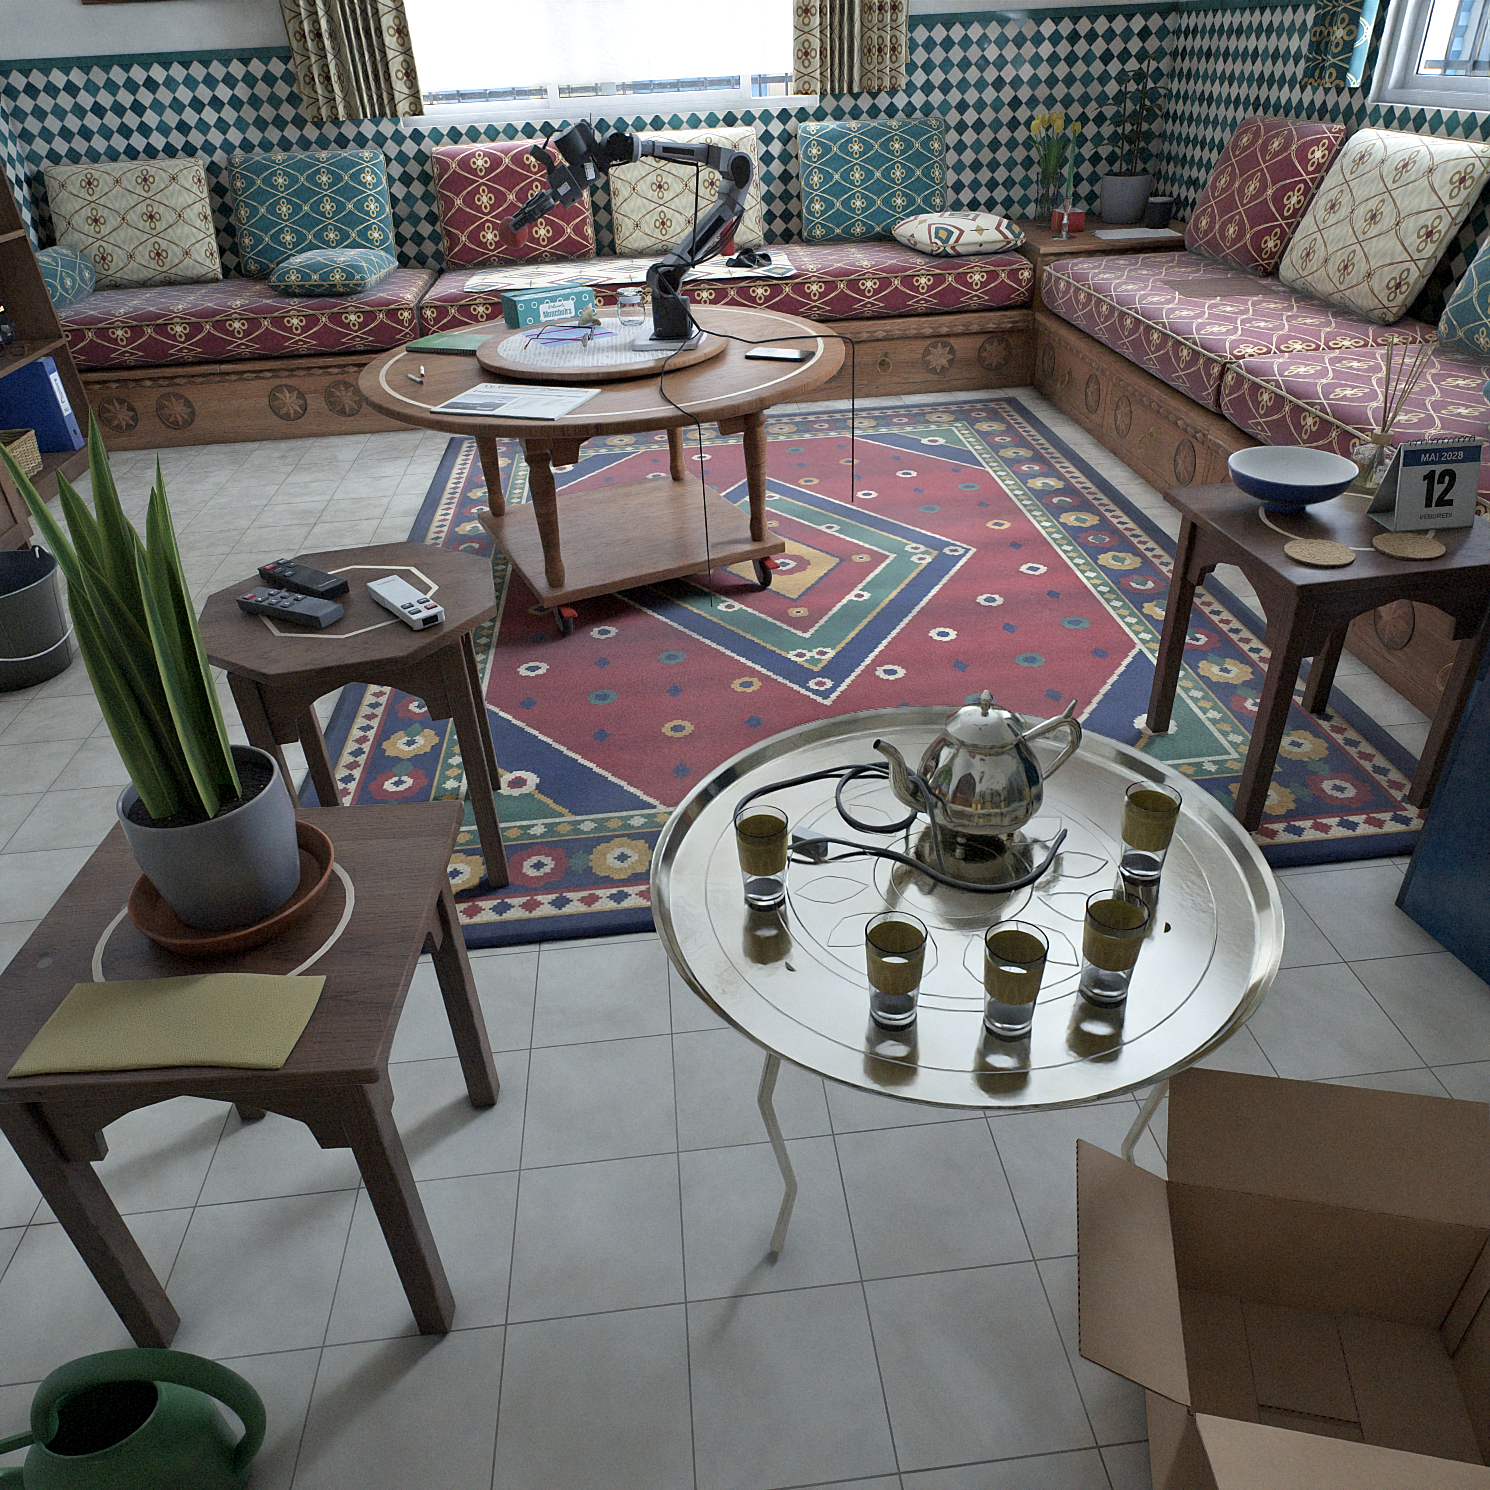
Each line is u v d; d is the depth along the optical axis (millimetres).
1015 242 4059
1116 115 4421
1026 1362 1167
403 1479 1097
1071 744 1220
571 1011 1618
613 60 4106
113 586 938
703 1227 1315
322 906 1131
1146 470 3342
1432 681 2160
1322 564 1647
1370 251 2915
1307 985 1600
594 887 1845
